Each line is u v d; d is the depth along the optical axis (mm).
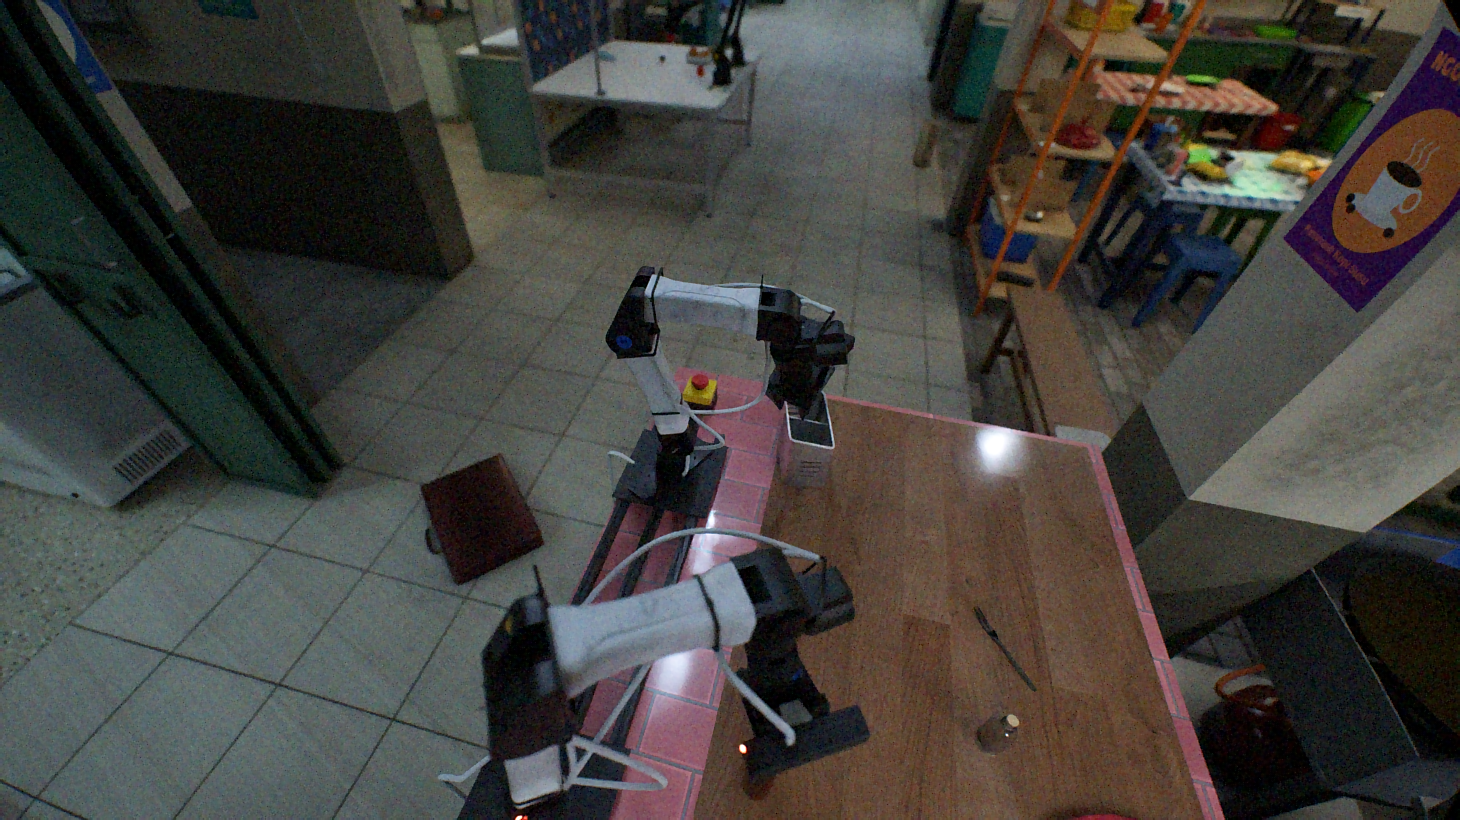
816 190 4469
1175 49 2244
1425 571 1245
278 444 2008
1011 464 1257
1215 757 1536
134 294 1584
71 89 1336
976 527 1134
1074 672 931
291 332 3001
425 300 3243
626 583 1010
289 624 1862
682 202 4251
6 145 1308
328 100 2783
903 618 993
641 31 5893
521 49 3576
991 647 958
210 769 1567
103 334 1768
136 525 2124
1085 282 3557
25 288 1792
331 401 2627
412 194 3042
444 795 1531
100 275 1542
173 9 2662
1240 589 1265
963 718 876
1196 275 3219
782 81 6781
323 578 1982
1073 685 916
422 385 2721
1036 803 799
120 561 2016
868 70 7266
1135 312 3320
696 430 1109
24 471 2068
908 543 1104
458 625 1872
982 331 3145
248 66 2765
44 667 1754
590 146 5064
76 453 1996
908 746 847
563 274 3476
